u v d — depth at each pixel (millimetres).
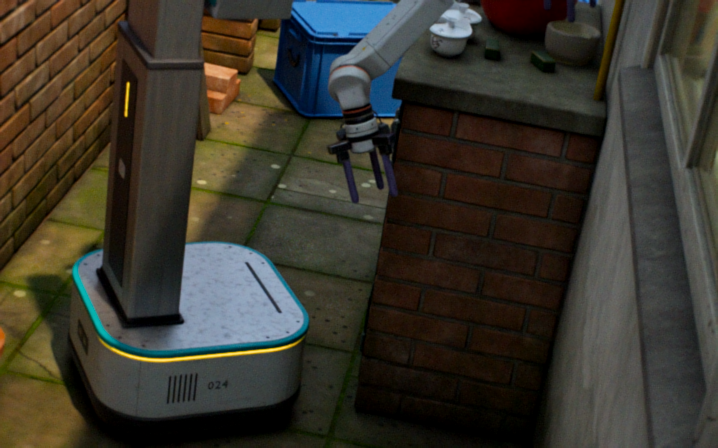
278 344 3060
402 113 3080
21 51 3522
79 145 4195
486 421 3283
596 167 2972
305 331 3128
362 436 3238
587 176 2990
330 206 4358
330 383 3424
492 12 3324
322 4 5213
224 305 3172
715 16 2417
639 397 1777
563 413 2679
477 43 3245
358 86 2793
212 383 3038
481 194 3044
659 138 2153
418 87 2947
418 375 3258
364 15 5162
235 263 3364
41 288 3642
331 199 4407
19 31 3495
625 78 2449
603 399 2127
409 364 3255
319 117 5038
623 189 2394
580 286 2824
